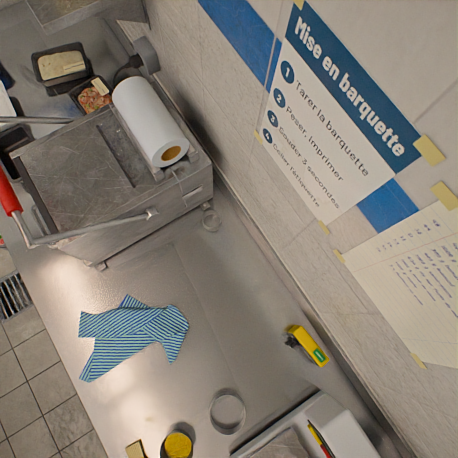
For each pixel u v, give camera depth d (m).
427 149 0.295
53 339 0.965
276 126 0.528
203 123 0.898
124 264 1.026
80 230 0.708
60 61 1.176
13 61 1.214
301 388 0.942
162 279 1.016
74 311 0.986
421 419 0.668
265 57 0.450
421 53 0.255
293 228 0.720
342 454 0.712
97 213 0.795
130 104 0.758
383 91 0.305
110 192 0.809
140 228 0.951
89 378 0.937
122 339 0.964
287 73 0.422
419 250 0.382
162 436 0.904
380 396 0.828
